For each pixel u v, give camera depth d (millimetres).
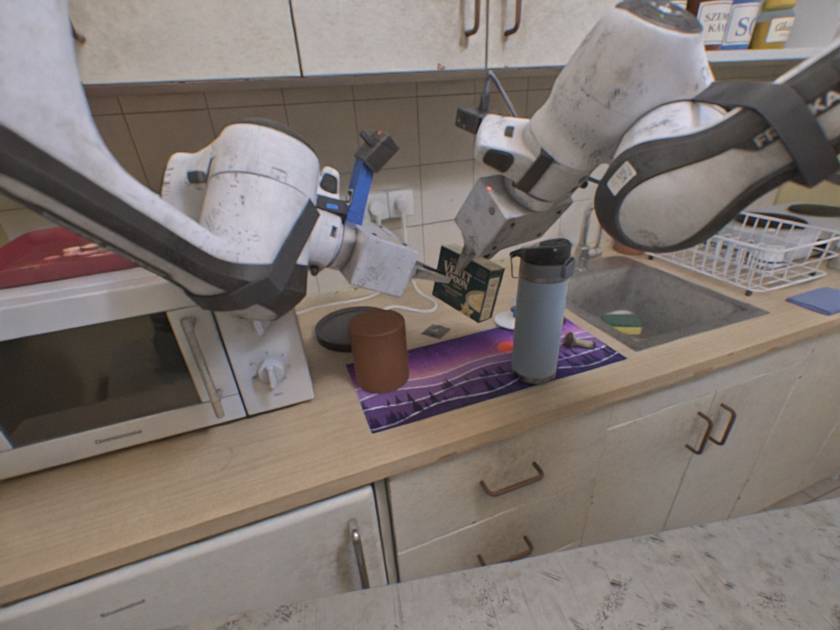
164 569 533
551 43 683
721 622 461
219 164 341
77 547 498
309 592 659
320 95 868
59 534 515
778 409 1032
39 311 505
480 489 734
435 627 472
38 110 199
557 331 672
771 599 479
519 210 467
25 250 669
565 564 527
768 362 906
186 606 577
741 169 282
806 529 551
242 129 342
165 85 569
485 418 659
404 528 707
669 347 809
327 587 670
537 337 671
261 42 549
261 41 549
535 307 647
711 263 1117
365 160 466
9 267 606
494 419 656
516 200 471
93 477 595
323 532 608
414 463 610
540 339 671
